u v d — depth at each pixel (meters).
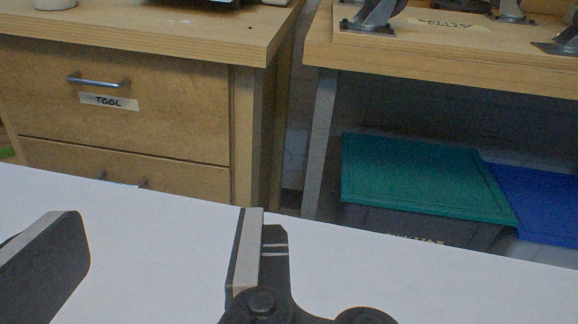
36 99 0.713
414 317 0.345
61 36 0.598
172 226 0.417
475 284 0.384
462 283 0.384
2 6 0.622
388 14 0.598
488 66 0.586
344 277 0.377
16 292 0.080
